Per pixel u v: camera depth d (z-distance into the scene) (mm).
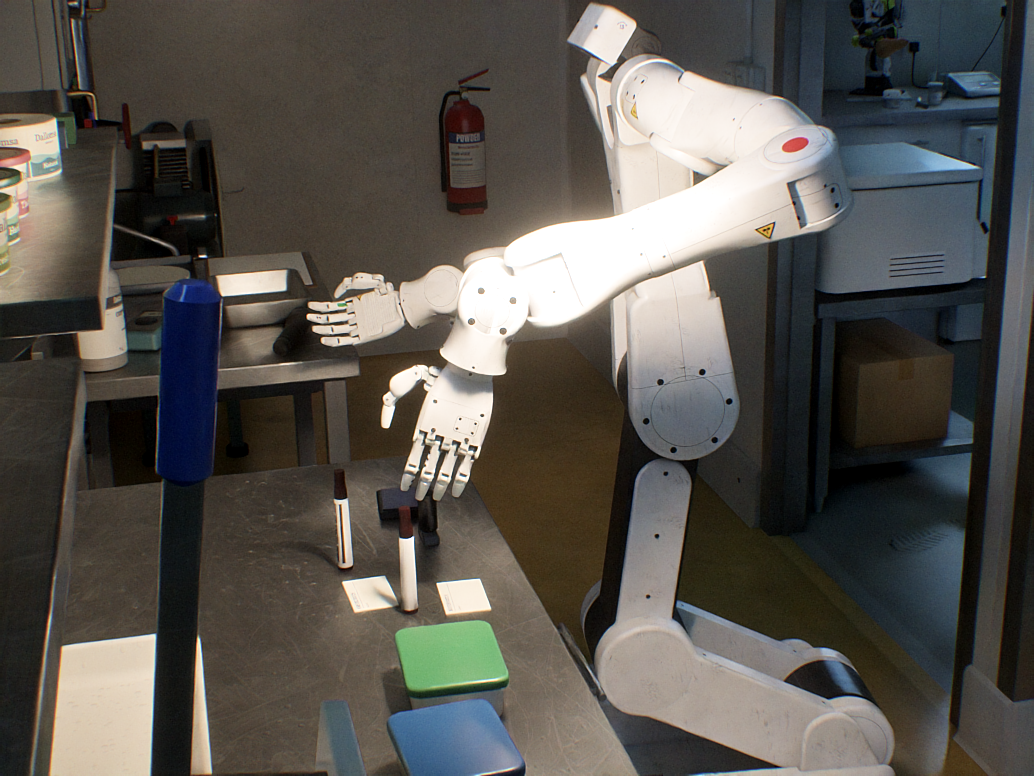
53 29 2815
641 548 2211
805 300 3827
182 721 819
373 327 2415
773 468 3960
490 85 5480
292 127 5356
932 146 5290
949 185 3935
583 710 1571
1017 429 2756
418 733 1435
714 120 1743
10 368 899
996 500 2854
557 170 5643
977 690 2959
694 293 2057
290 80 5303
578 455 4626
